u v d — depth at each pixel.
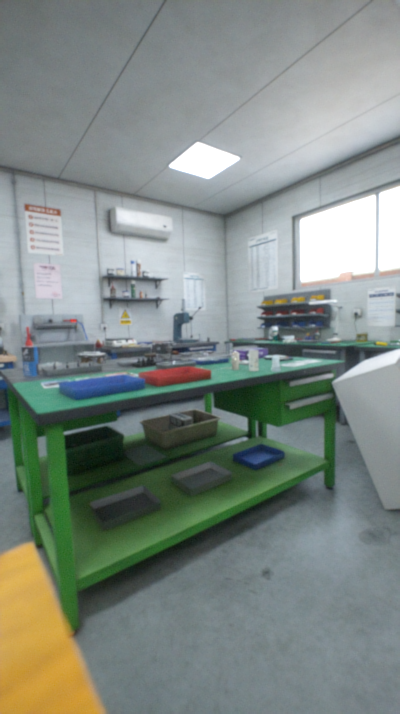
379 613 1.169
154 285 4.781
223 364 2.008
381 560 1.428
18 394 1.351
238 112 2.798
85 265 4.182
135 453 2.235
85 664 1.024
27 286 3.804
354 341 3.700
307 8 1.869
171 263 4.930
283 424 1.757
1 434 3.359
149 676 0.983
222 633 1.115
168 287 4.922
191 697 0.923
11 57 2.138
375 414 1.792
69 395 1.180
